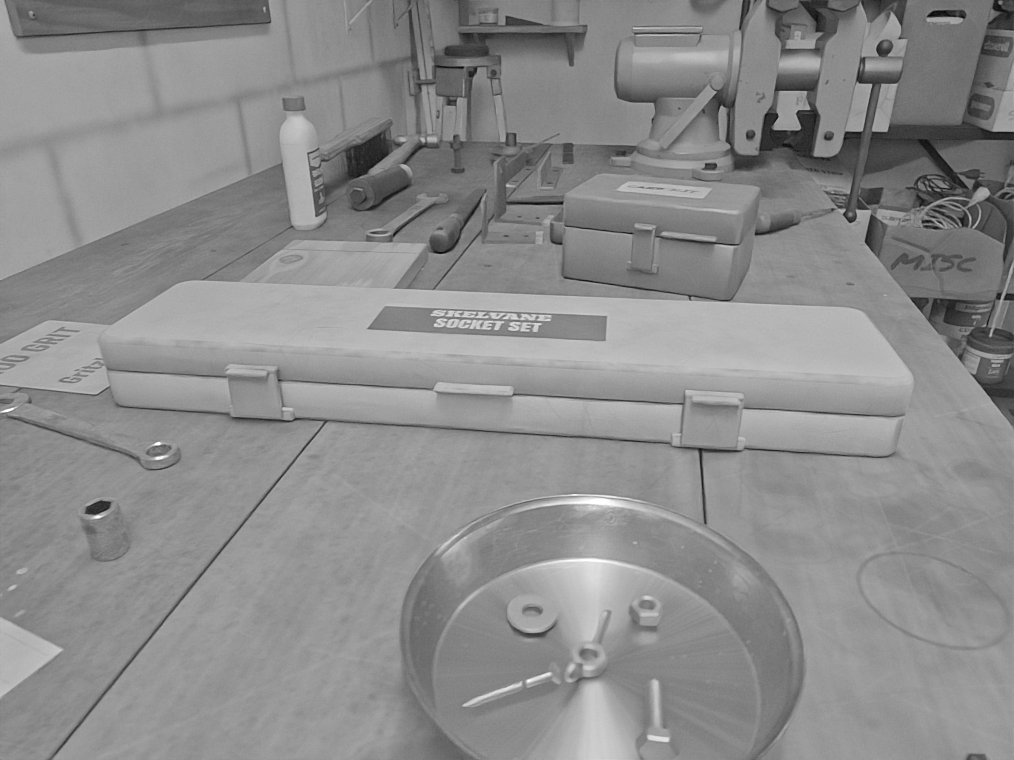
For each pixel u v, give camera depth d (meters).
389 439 0.473
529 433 0.475
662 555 0.339
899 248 1.985
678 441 0.456
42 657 0.317
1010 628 0.327
